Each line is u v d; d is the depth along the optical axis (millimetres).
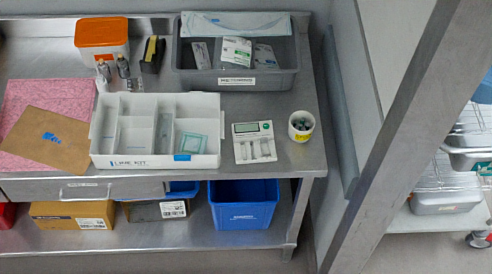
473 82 1060
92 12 1878
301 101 1769
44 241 2179
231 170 1619
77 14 1883
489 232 2315
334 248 1888
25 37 1895
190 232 2216
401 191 1457
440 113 1147
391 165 1331
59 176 1594
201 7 1881
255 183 2344
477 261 2423
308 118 1677
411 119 1162
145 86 1788
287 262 2399
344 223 1727
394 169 1350
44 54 1854
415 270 2393
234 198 2302
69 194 1707
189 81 1722
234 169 1622
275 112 1742
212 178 1634
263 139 1645
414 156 1298
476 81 1058
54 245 2171
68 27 1862
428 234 2489
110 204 2160
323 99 2076
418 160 1316
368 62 1441
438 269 2398
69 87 1772
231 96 1773
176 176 1614
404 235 2484
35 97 1746
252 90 1780
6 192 1677
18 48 1866
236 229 2210
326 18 1953
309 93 1788
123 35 1741
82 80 1790
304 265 2393
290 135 1673
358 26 1543
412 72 1096
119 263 2377
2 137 1659
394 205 1531
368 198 1485
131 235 2202
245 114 1735
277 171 1622
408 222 2259
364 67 1490
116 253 2191
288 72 1680
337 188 1867
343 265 1949
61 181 1609
